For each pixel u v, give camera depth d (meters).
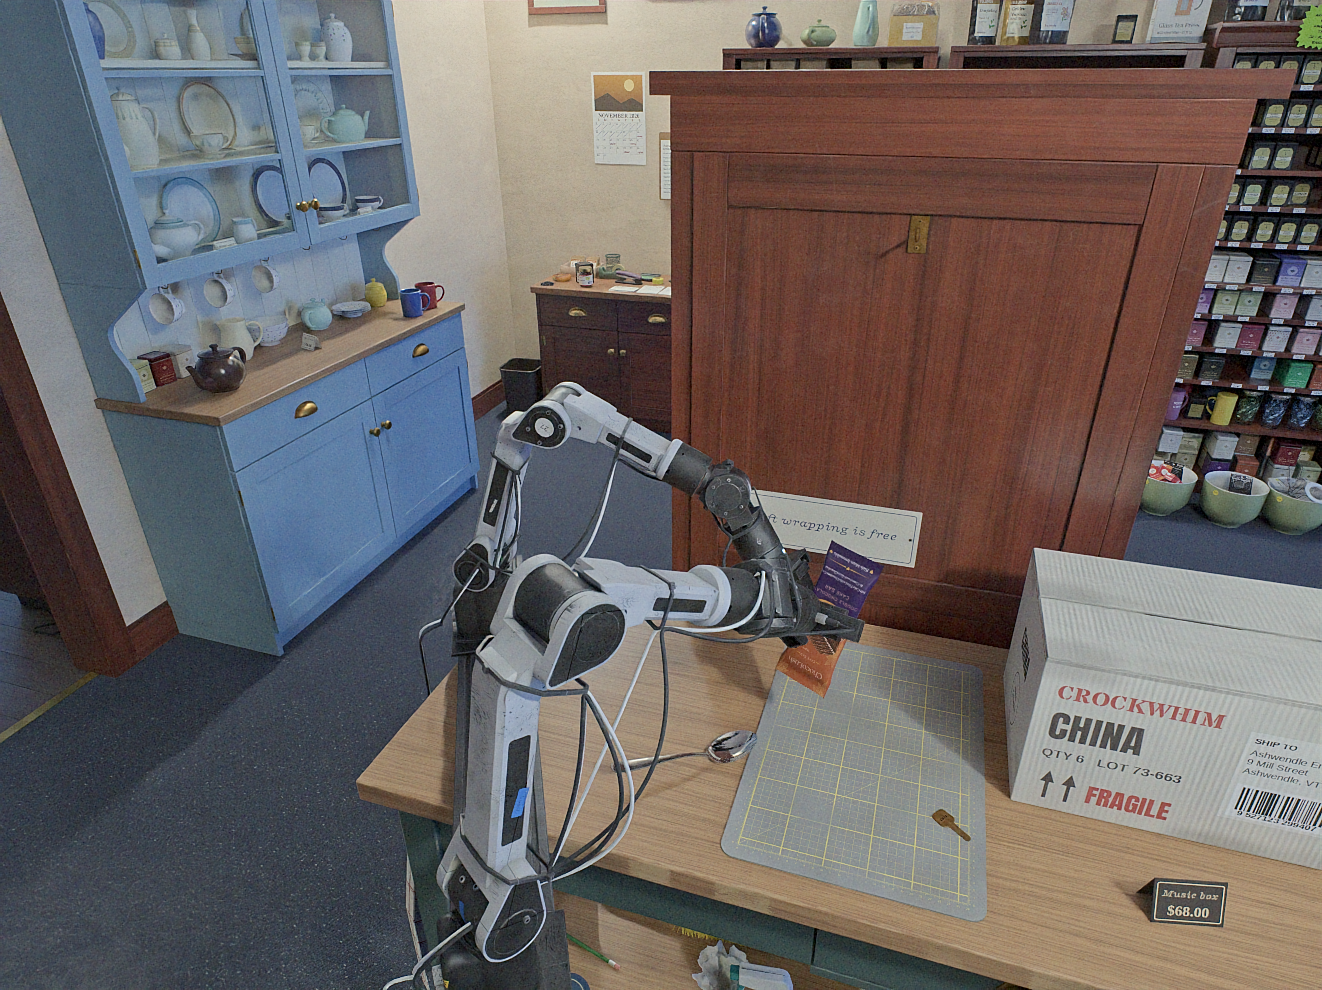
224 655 2.727
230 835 2.085
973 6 3.294
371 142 2.963
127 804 2.175
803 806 1.028
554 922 0.853
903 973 0.967
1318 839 0.930
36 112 2.056
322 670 2.657
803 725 1.155
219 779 2.250
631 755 1.109
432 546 3.345
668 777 1.075
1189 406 3.660
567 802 1.039
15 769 2.285
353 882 1.963
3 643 2.790
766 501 1.348
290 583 2.701
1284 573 3.143
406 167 3.170
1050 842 0.982
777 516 1.354
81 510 2.435
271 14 2.463
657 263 4.382
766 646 1.317
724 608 0.766
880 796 1.042
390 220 3.121
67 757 2.325
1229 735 0.908
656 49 3.921
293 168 2.628
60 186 2.136
